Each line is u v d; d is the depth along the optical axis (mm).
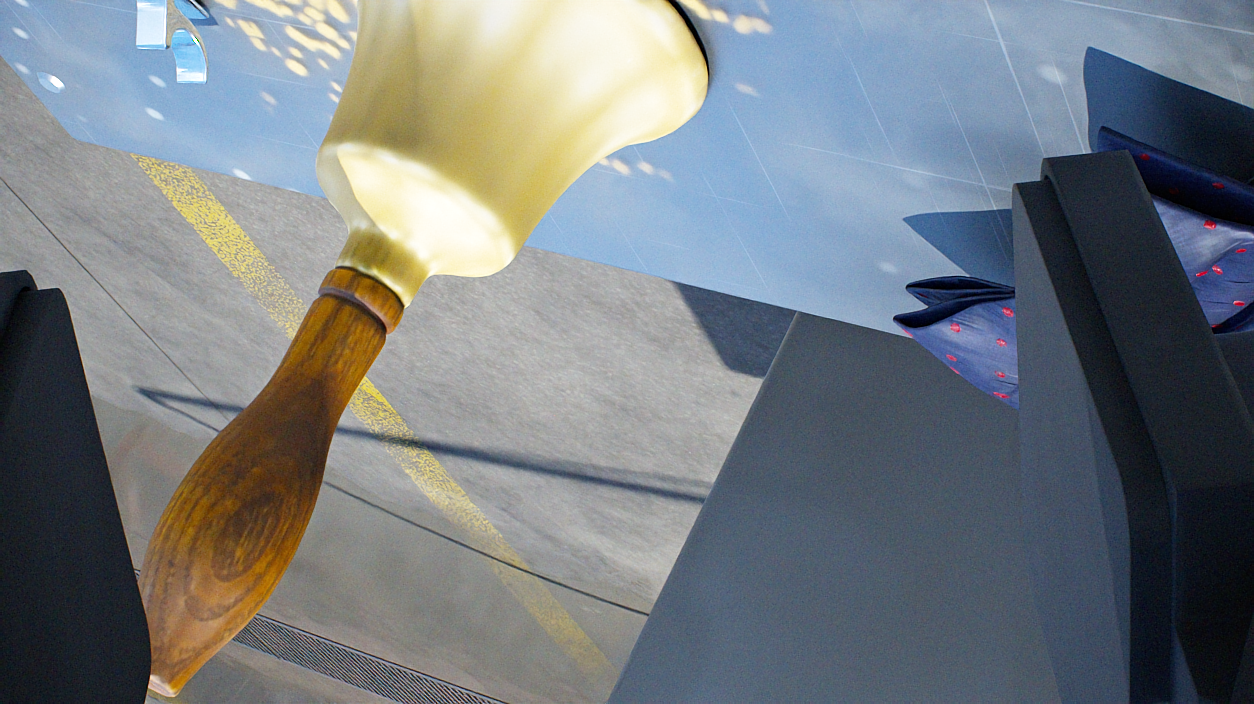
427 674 4725
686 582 764
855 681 727
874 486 759
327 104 611
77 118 697
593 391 2986
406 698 4995
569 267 2688
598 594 3728
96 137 704
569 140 495
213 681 5841
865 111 495
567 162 498
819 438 774
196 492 466
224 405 3750
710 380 2790
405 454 3550
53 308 152
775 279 583
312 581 4483
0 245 3561
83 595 151
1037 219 146
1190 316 132
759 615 749
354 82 495
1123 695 127
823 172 526
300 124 629
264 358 3456
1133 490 121
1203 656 119
